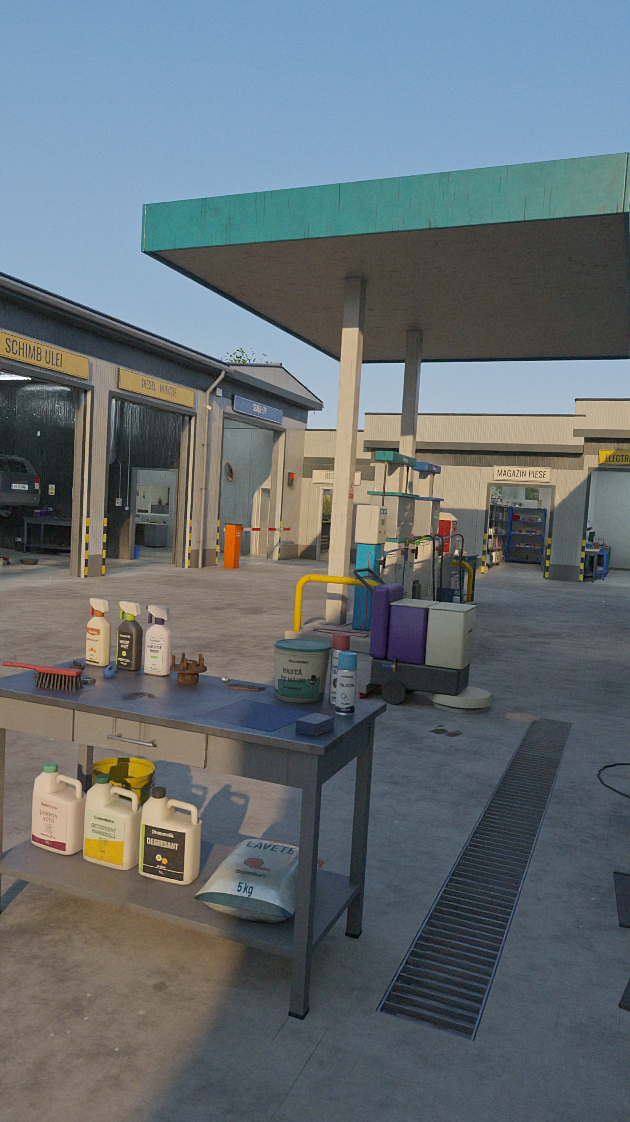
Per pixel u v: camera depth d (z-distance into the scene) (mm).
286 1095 2023
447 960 2695
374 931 2839
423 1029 2314
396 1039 2263
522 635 10374
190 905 2555
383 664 6190
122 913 2861
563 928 2937
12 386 20263
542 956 2739
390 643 6246
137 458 18927
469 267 8497
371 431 22155
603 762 5022
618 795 4423
